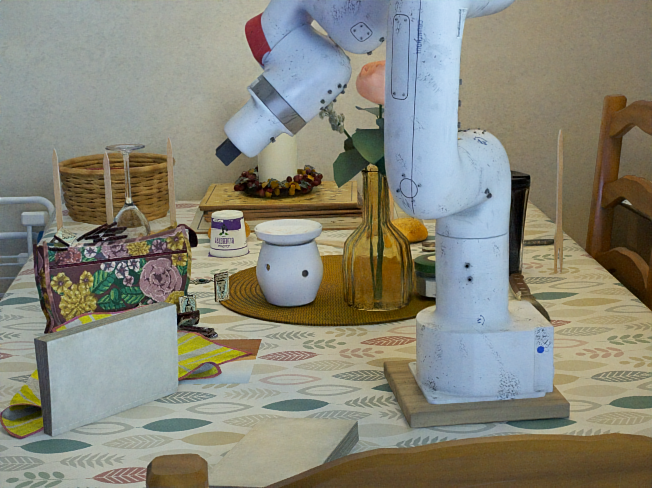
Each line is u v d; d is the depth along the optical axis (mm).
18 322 1752
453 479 703
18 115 2572
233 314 1770
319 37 1443
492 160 1329
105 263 1680
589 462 709
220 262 2057
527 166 2609
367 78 1649
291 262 1751
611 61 2560
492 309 1374
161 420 1386
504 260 1374
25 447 1321
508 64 2559
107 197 1822
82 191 2336
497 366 1363
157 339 1431
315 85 1431
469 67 2560
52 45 2539
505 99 2576
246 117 1444
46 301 1687
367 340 1640
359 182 2612
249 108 1448
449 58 1220
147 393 1435
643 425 1334
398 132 1257
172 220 1956
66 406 1352
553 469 708
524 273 1938
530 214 2329
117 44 2541
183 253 1731
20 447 1322
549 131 2592
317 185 2407
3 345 1653
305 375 1515
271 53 1445
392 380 1443
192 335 1653
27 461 1285
